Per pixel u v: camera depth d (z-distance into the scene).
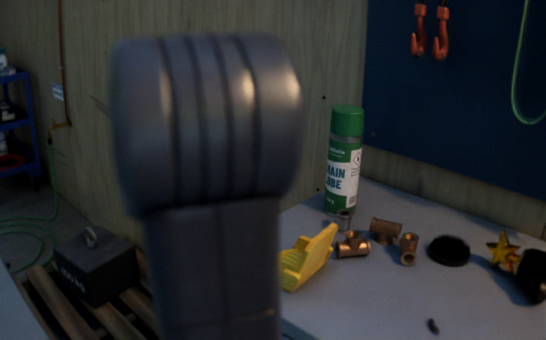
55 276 1.877
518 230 0.803
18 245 2.238
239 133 0.205
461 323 0.557
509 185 0.787
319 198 0.935
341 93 1.046
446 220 0.842
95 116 2.077
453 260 0.690
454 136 0.853
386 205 0.906
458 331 0.542
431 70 0.851
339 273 0.686
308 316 0.590
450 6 0.779
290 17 1.090
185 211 0.215
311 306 0.611
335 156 0.816
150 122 0.191
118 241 1.755
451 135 0.857
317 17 1.032
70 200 2.723
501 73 0.743
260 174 0.218
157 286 0.224
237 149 0.207
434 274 0.674
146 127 0.190
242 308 0.238
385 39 0.907
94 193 2.349
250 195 0.233
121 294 1.718
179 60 0.203
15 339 1.007
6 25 3.100
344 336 0.550
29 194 2.849
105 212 2.301
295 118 0.213
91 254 1.651
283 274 0.638
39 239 2.294
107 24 1.775
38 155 2.802
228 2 1.229
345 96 1.040
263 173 0.218
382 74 0.937
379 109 0.967
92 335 1.471
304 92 1.126
